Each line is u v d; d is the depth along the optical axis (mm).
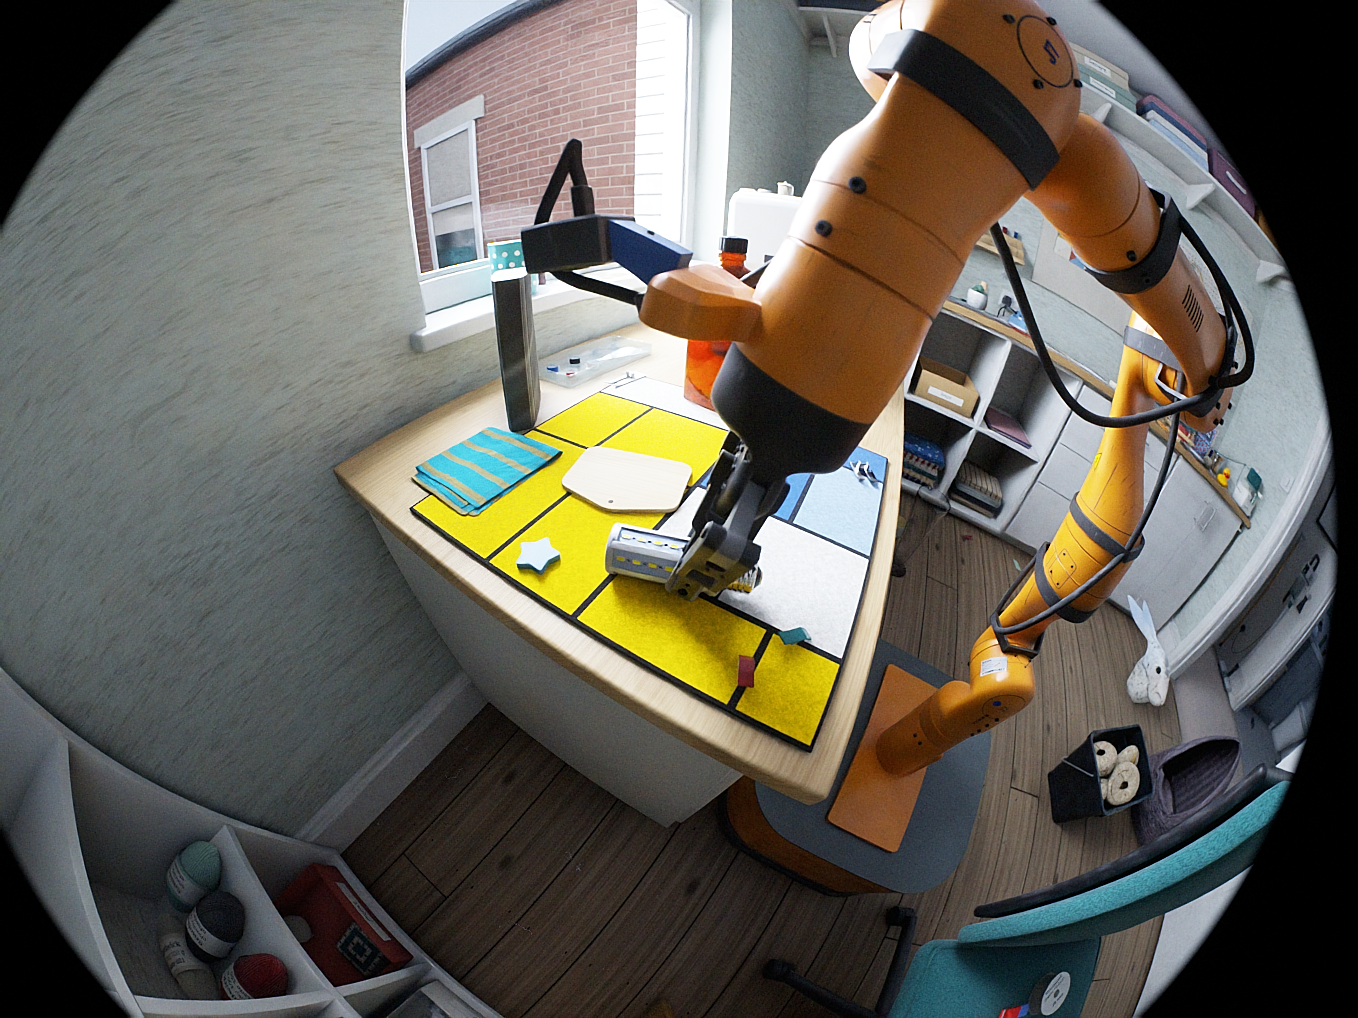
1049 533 1158
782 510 341
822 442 147
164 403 196
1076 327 927
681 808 456
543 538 311
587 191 142
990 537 1396
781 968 423
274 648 404
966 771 489
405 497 355
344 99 178
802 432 145
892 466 412
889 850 413
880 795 486
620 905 579
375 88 194
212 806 293
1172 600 688
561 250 143
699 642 245
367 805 623
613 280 683
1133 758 384
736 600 269
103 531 155
